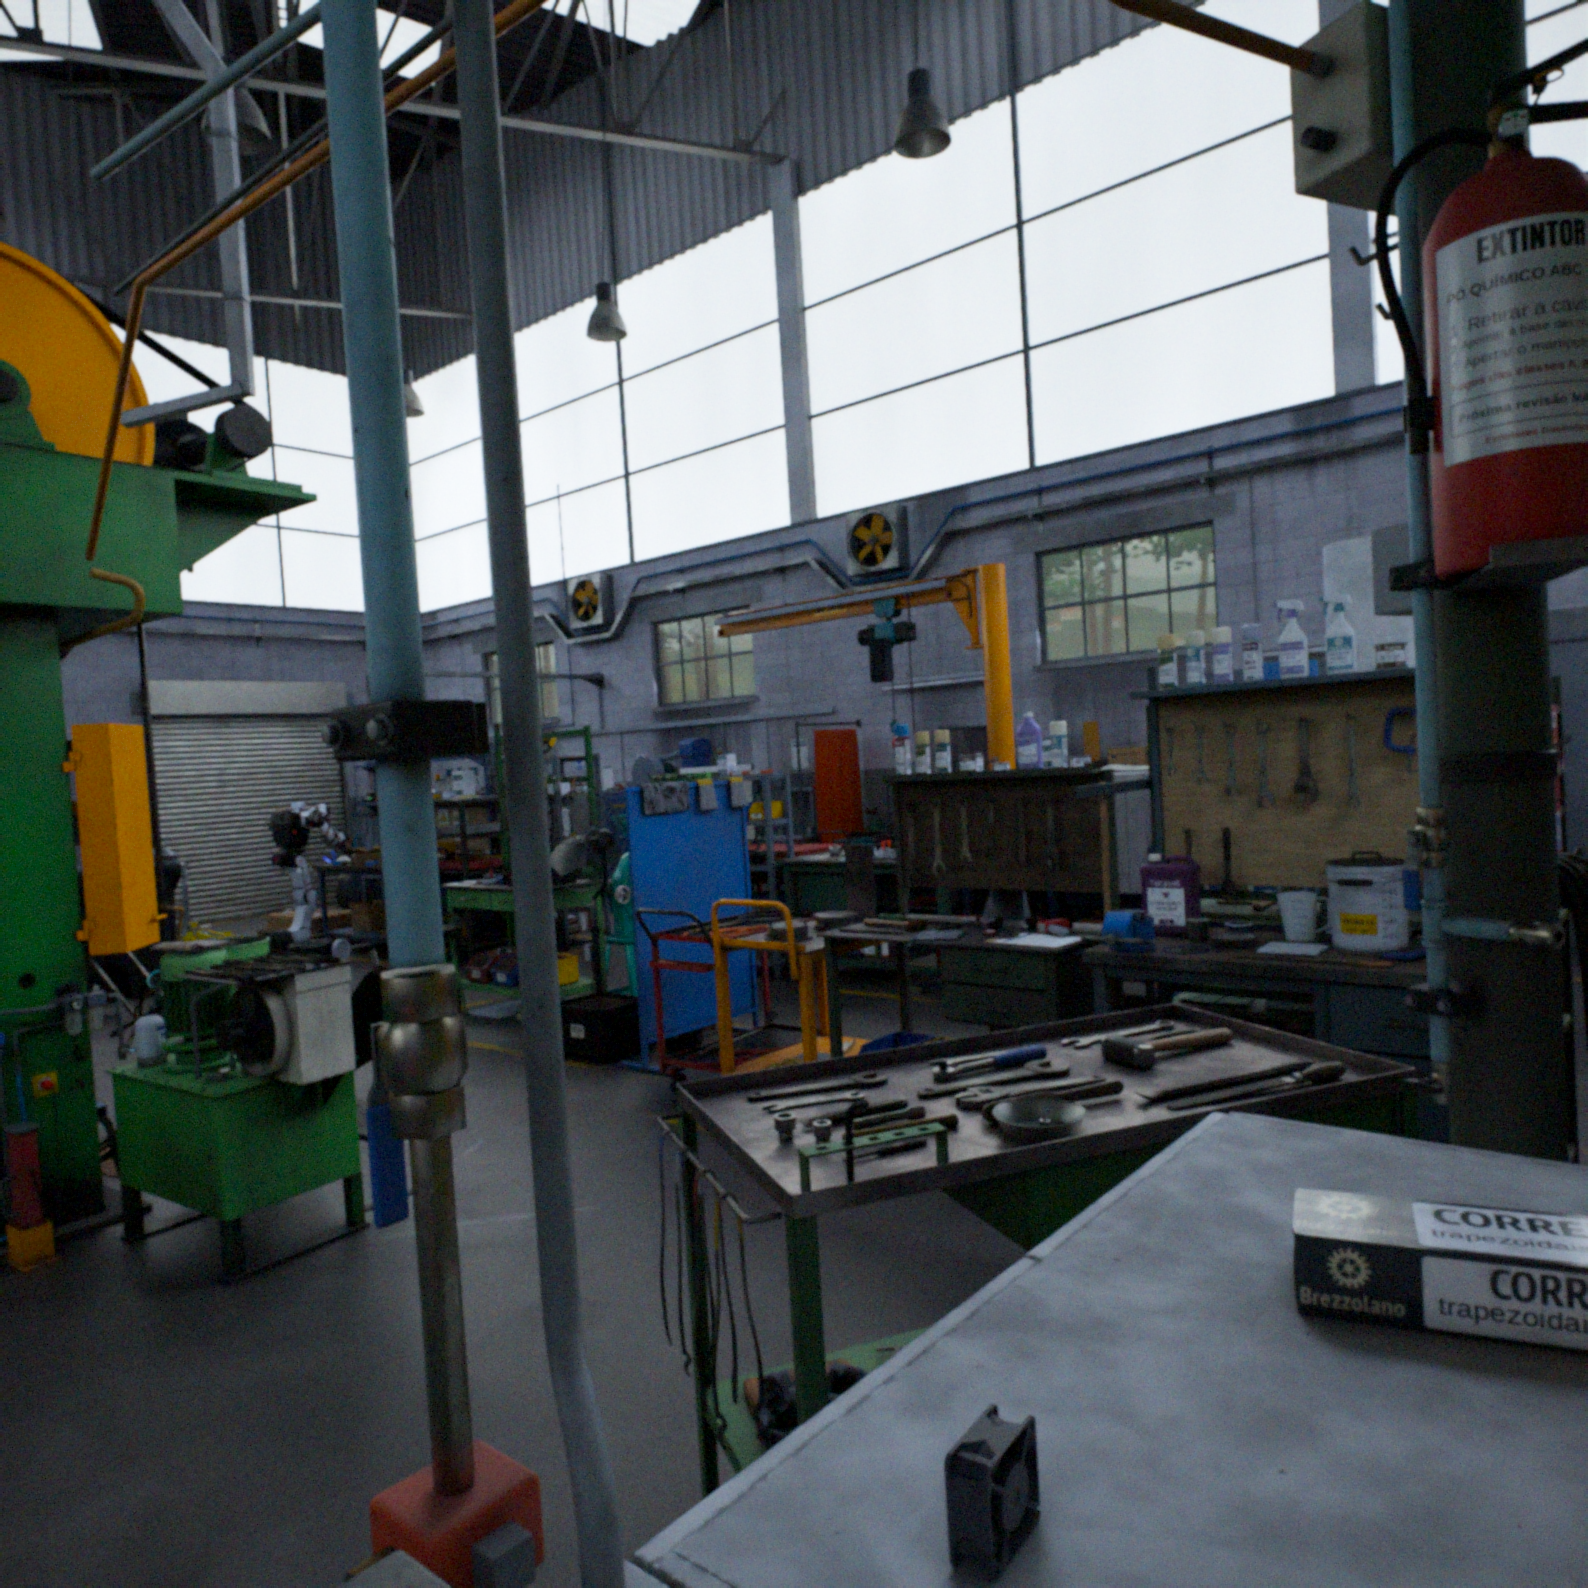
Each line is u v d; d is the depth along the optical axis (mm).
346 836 15599
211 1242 4040
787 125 11649
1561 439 1100
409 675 570
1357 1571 568
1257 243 8781
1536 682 1285
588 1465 572
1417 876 1281
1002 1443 593
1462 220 1136
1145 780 4323
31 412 4065
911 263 10811
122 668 13552
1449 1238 797
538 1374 3018
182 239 2872
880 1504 641
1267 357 8788
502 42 13083
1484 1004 1315
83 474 4178
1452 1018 1357
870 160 10953
